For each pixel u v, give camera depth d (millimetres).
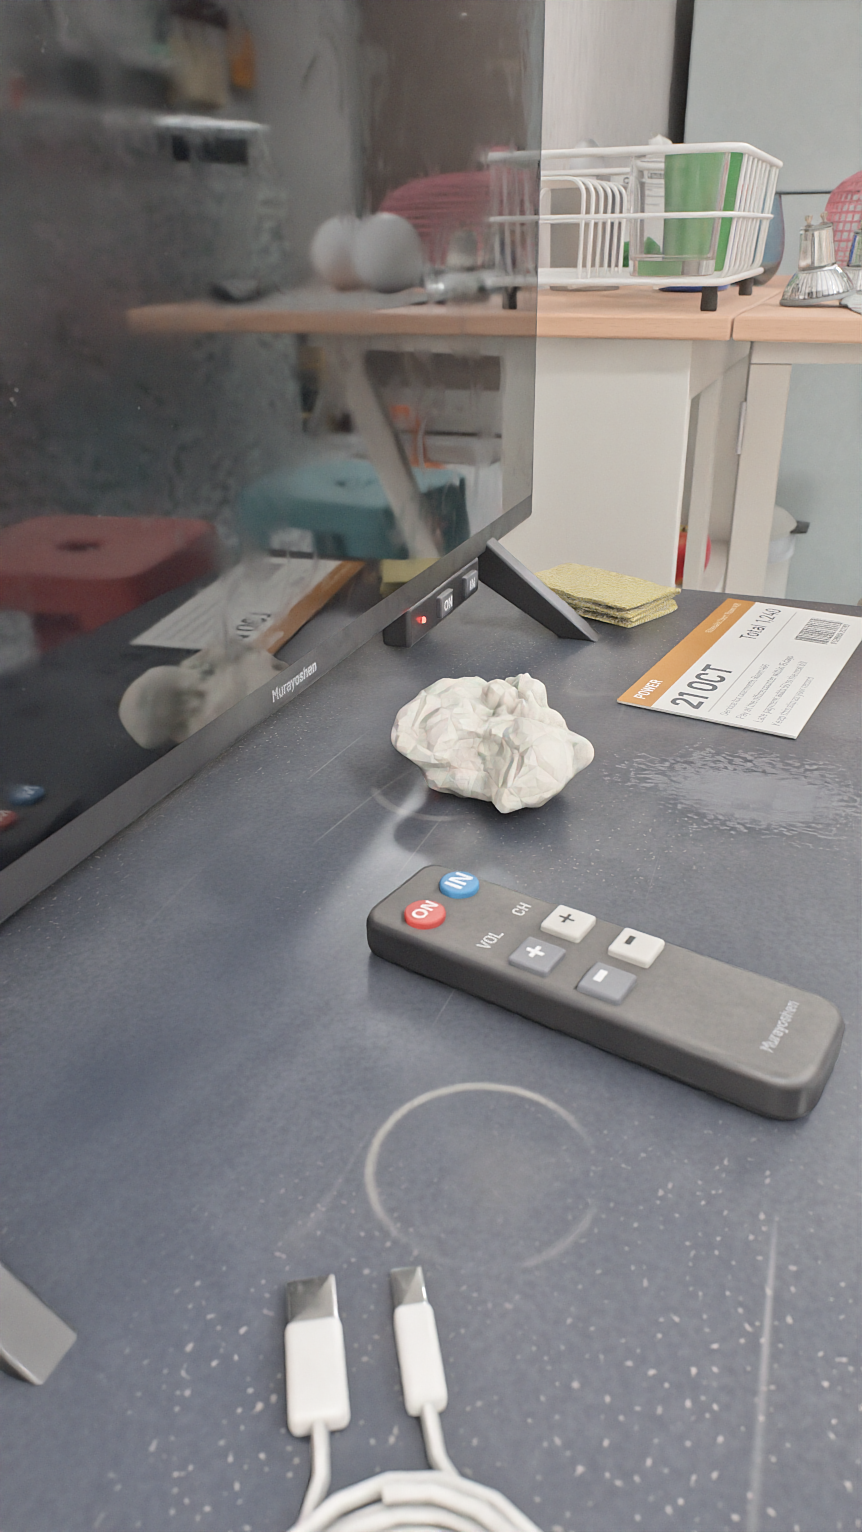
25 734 315
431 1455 226
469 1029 353
